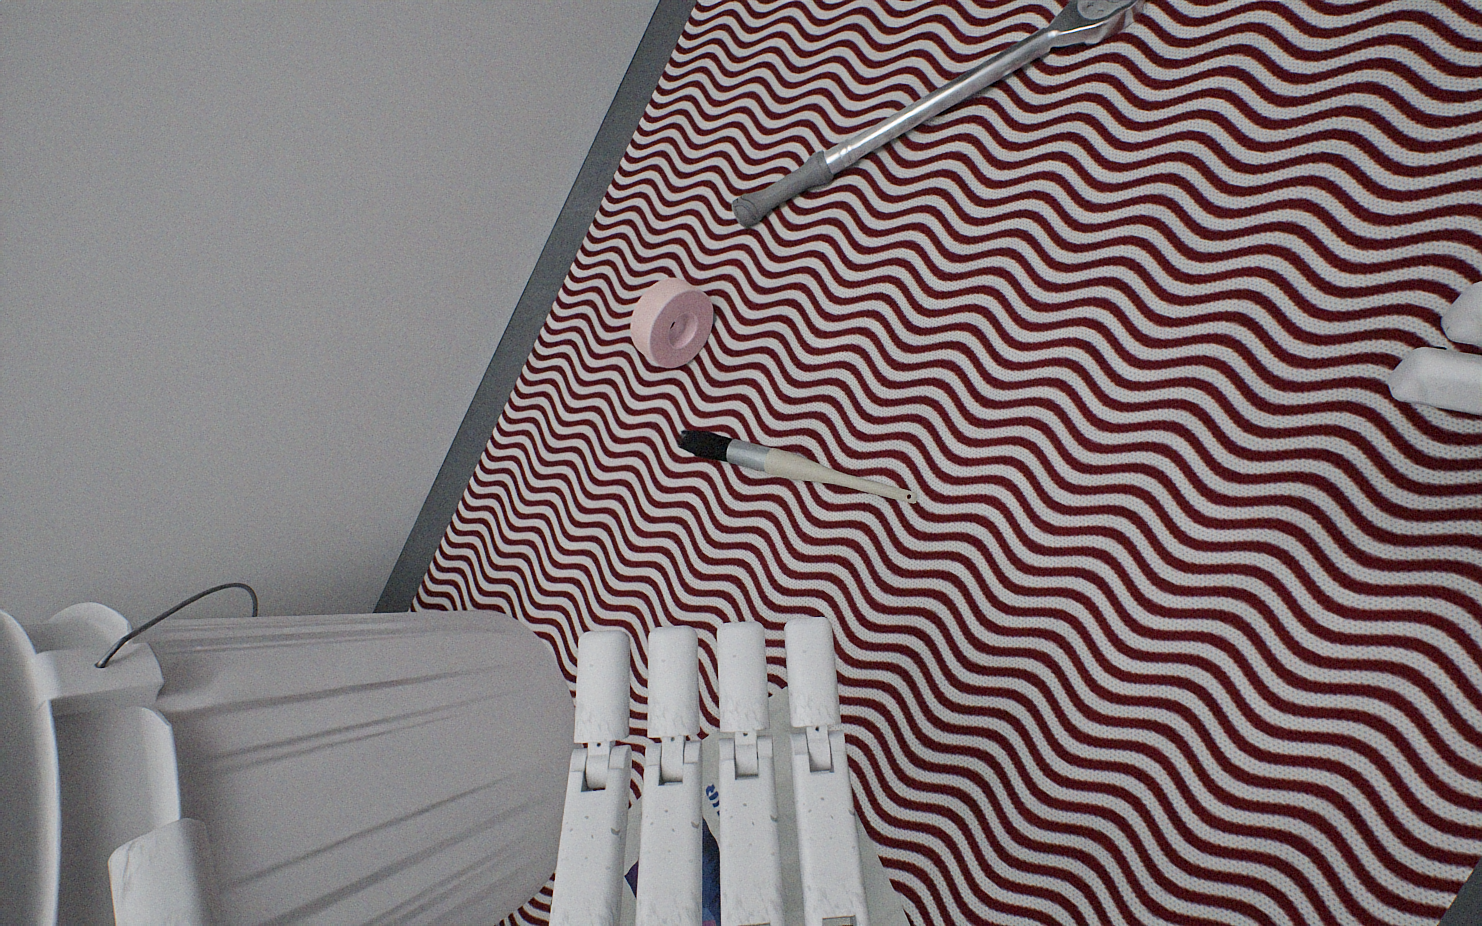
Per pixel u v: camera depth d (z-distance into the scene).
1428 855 0.278
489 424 0.616
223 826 0.285
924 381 0.419
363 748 0.353
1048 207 0.399
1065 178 0.397
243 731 0.312
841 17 0.498
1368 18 0.337
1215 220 0.355
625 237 0.569
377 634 0.429
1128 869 0.326
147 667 0.293
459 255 0.555
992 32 0.436
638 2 0.583
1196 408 0.345
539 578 0.551
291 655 0.366
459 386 0.614
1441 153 0.314
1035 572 0.369
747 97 0.529
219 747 0.299
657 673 0.163
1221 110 0.363
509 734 0.443
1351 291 0.322
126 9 0.344
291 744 0.325
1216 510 0.334
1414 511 0.298
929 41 0.458
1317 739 0.301
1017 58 0.408
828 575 0.428
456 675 0.437
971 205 0.423
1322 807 0.296
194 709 0.303
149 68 0.361
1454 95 0.316
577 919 0.135
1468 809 0.275
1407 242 0.315
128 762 0.270
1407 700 0.289
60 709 0.266
